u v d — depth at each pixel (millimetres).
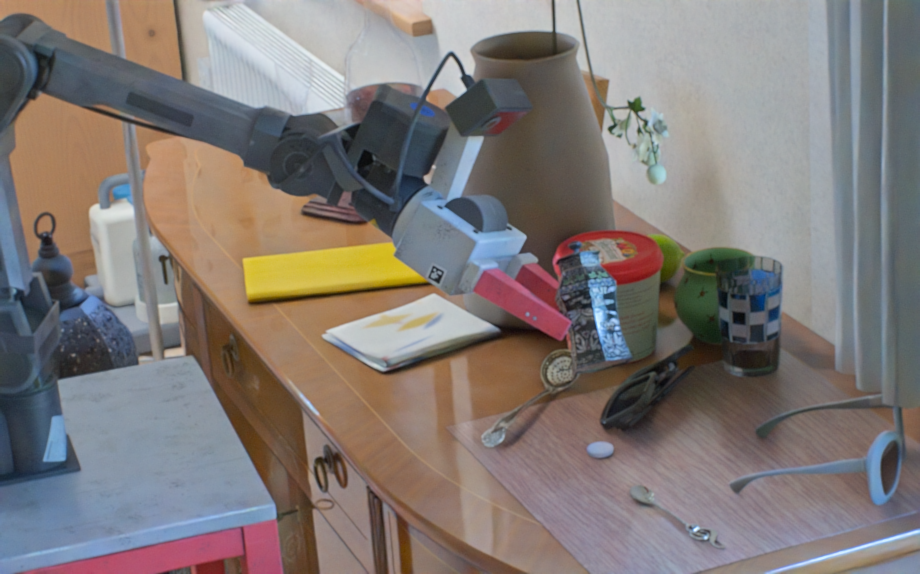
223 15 4131
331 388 2318
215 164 3023
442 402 2267
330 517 2404
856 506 2000
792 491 2035
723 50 2500
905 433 2130
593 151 2378
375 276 2582
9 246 2038
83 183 4829
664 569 1919
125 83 1961
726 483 2059
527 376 2312
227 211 2845
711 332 2333
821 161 2345
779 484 2050
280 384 2485
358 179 1930
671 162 2686
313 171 1962
